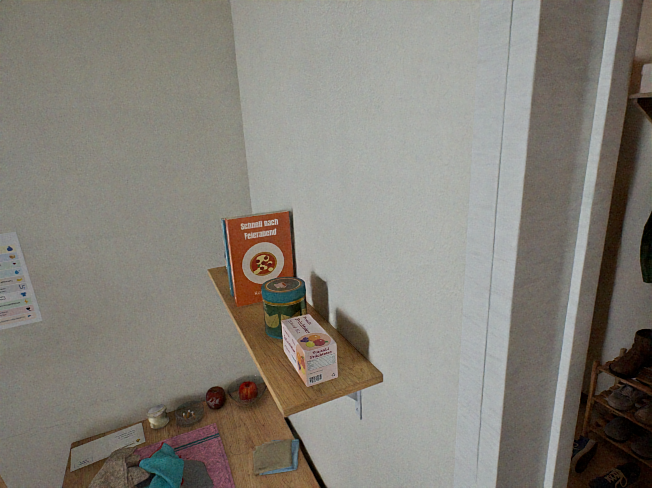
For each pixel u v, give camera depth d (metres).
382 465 0.794
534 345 0.451
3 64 1.074
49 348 1.282
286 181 1.055
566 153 0.397
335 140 0.756
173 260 1.387
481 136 0.417
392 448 0.743
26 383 1.277
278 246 1.048
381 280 0.682
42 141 1.149
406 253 0.600
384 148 0.610
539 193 0.394
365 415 0.831
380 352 0.726
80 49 1.138
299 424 1.328
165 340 1.441
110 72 1.181
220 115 1.343
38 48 1.098
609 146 0.406
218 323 1.515
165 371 1.468
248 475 1.201
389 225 0.631
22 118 1.117
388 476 0.778
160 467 1.189
